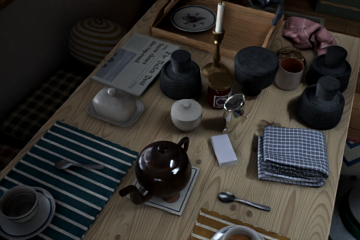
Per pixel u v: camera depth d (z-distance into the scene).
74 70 1.793
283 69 1.213
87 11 1.896
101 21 1.665
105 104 1.131
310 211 0.966
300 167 0.969
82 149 1.087
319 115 1.112
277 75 1.254
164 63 1.339
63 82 1.676
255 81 1.146
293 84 1.238
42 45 1.659
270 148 1.026
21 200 0.946
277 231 0.928
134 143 1.107
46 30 1.655
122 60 1.348
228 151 1.065
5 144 1.449
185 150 1.018
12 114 1.542
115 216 0.950
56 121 1.157
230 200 0.981
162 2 1.623
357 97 2.340
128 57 1.360
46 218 0.927
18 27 1.496
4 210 0.902
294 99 1.237
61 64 1.826
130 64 1.334
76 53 1.740
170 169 0.896
